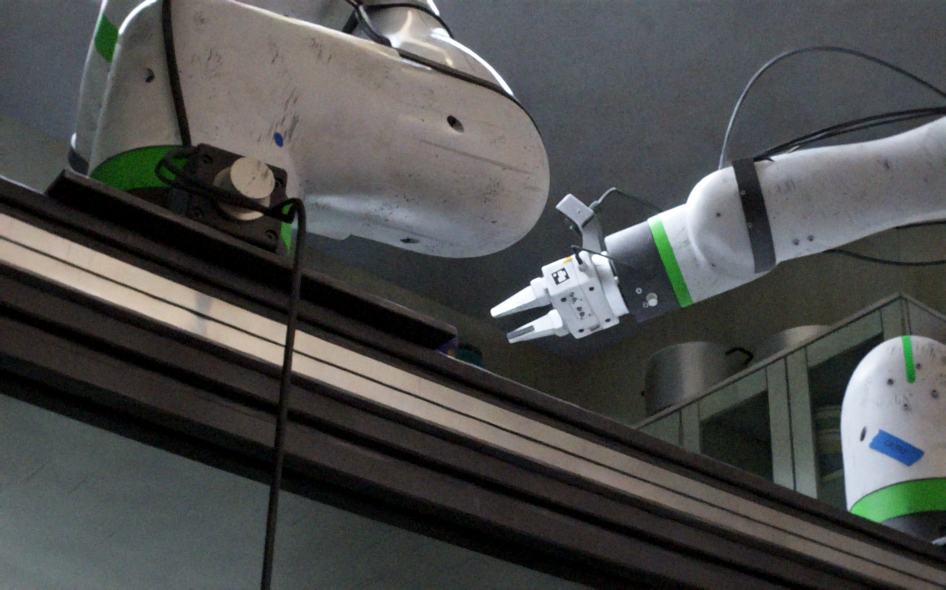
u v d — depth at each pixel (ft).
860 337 9.929
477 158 3.322
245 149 3.033
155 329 2.561
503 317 13.448
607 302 5.526
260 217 2.792
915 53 10.268
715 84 10.660
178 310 2.574
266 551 2.232
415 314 2.872
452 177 3.309
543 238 12.380
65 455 3.006
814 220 4.867
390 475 2.752
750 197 4.885
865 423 4.375
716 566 3.229
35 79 10.807
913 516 4.134
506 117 3.395
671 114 10.967
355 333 2.849
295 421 2.711
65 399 2.502
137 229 2.636
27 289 2.441
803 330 10.660
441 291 13.115
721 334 12.672
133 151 2.992
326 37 3.278
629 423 13.225
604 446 3.133
